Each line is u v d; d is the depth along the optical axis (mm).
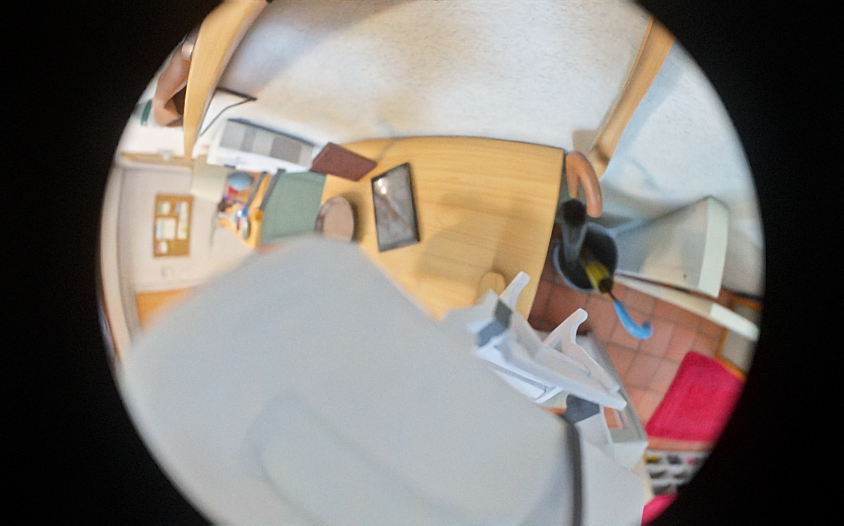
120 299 738
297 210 1114
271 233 1003
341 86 279
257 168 665
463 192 430
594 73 133
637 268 507
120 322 660
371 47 182
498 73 200
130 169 650
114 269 626
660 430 632
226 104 279
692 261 230
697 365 560
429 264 472
